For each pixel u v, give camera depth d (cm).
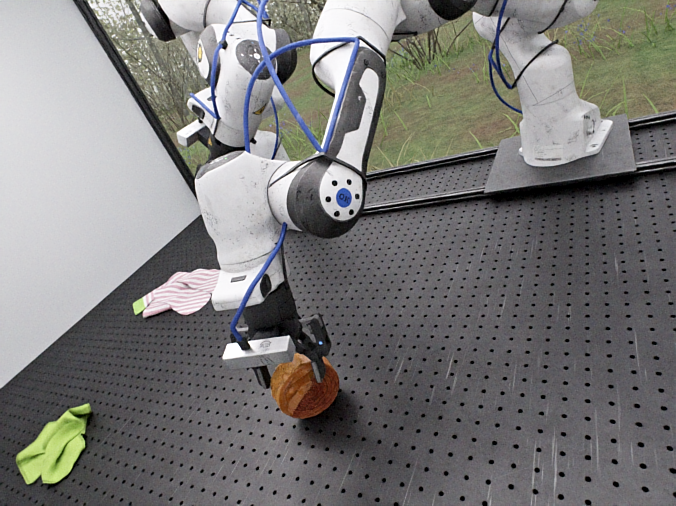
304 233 128.0
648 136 98.5
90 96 150.2
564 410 54.3
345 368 75.3
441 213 106.4
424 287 85.2
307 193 51.2
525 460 51.2
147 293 137.0
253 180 55.5
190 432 77.3
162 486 69.6
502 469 51.3
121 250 154.8
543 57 89.7
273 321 59.5
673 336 56.7
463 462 53.8
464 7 64.4
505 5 77.0
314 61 61.0
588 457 49.2
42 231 134.2
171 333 109.7
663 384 52.2
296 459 63.8
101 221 149.7
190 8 86.8
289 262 116.5
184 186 179.7
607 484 45.9
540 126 96.6
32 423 100.3
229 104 74.0
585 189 91.2
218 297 53.6
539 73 90.4
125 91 161.3
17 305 127.1
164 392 90.2
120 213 155.7
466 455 54.4
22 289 128.4
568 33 474.0
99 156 151.1
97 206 149.0
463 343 69.6
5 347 123.8
